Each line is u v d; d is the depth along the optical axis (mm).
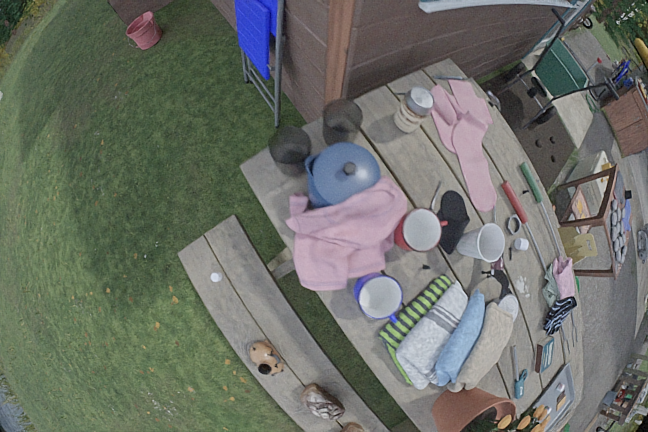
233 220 839
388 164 549
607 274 642
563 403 391
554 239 507
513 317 419
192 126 1368
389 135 559
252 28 789
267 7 654
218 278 776
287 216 529
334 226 476
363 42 500
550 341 435
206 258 817
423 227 521
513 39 933
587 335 1096
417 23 505
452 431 303
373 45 530
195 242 826
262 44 804
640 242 1133
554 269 471
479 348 374
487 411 328
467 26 614
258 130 1359
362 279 472
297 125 1361
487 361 378
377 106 571
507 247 517
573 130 1416
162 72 1451
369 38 494
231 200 1296
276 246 1260
